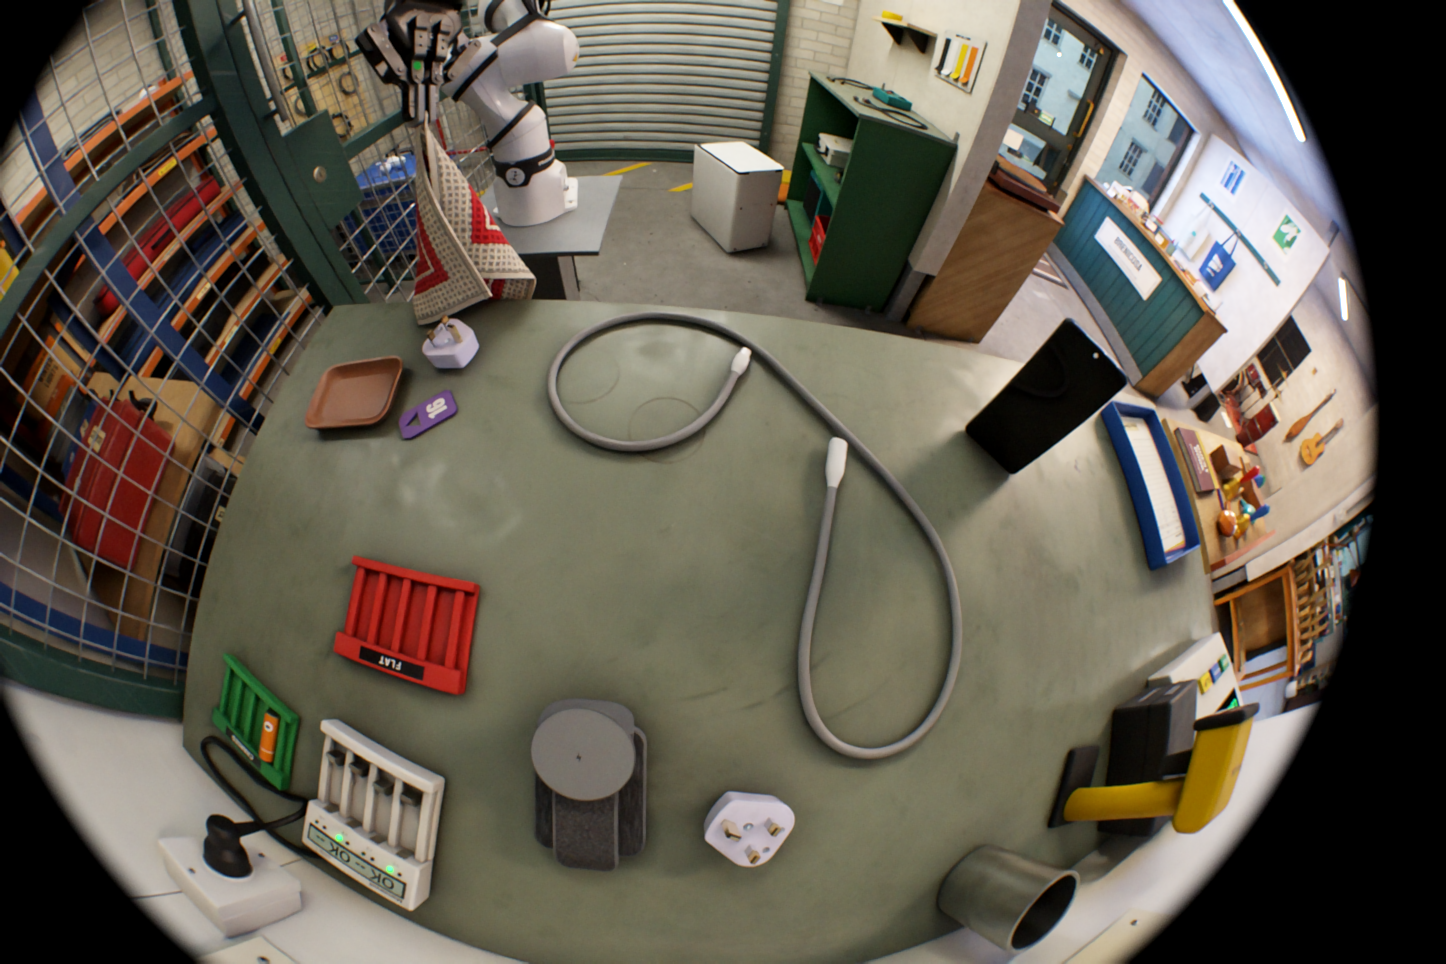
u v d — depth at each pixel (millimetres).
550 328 388
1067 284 2138
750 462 312
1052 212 1008
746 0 1477
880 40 1280
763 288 1771
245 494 280
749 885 142
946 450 317
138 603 178
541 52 441
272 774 135
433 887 123
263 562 246
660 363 364
